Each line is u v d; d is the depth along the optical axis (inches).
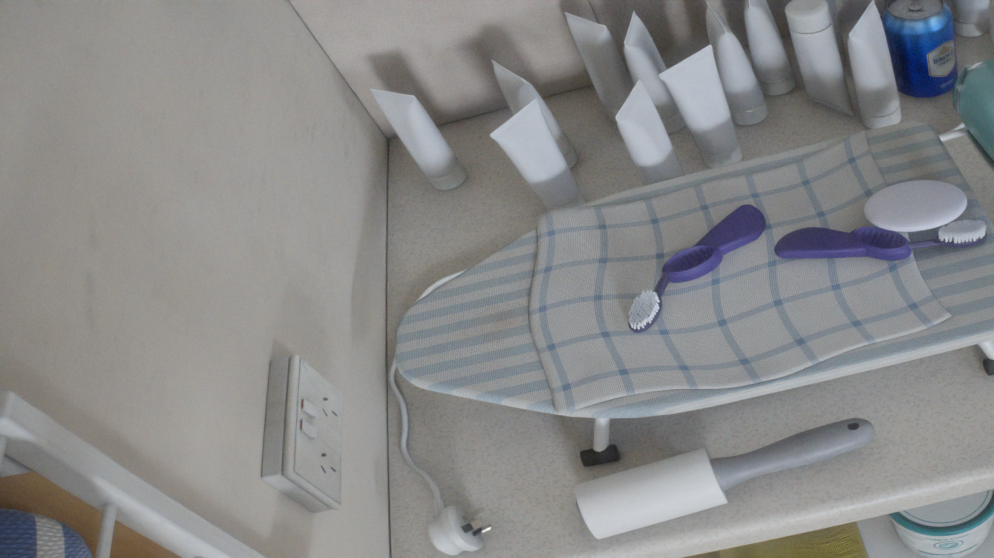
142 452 22.23
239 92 34.27
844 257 31.86
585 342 32.68
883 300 30.58
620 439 33.40
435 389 33.28
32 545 13.61
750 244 33.67
